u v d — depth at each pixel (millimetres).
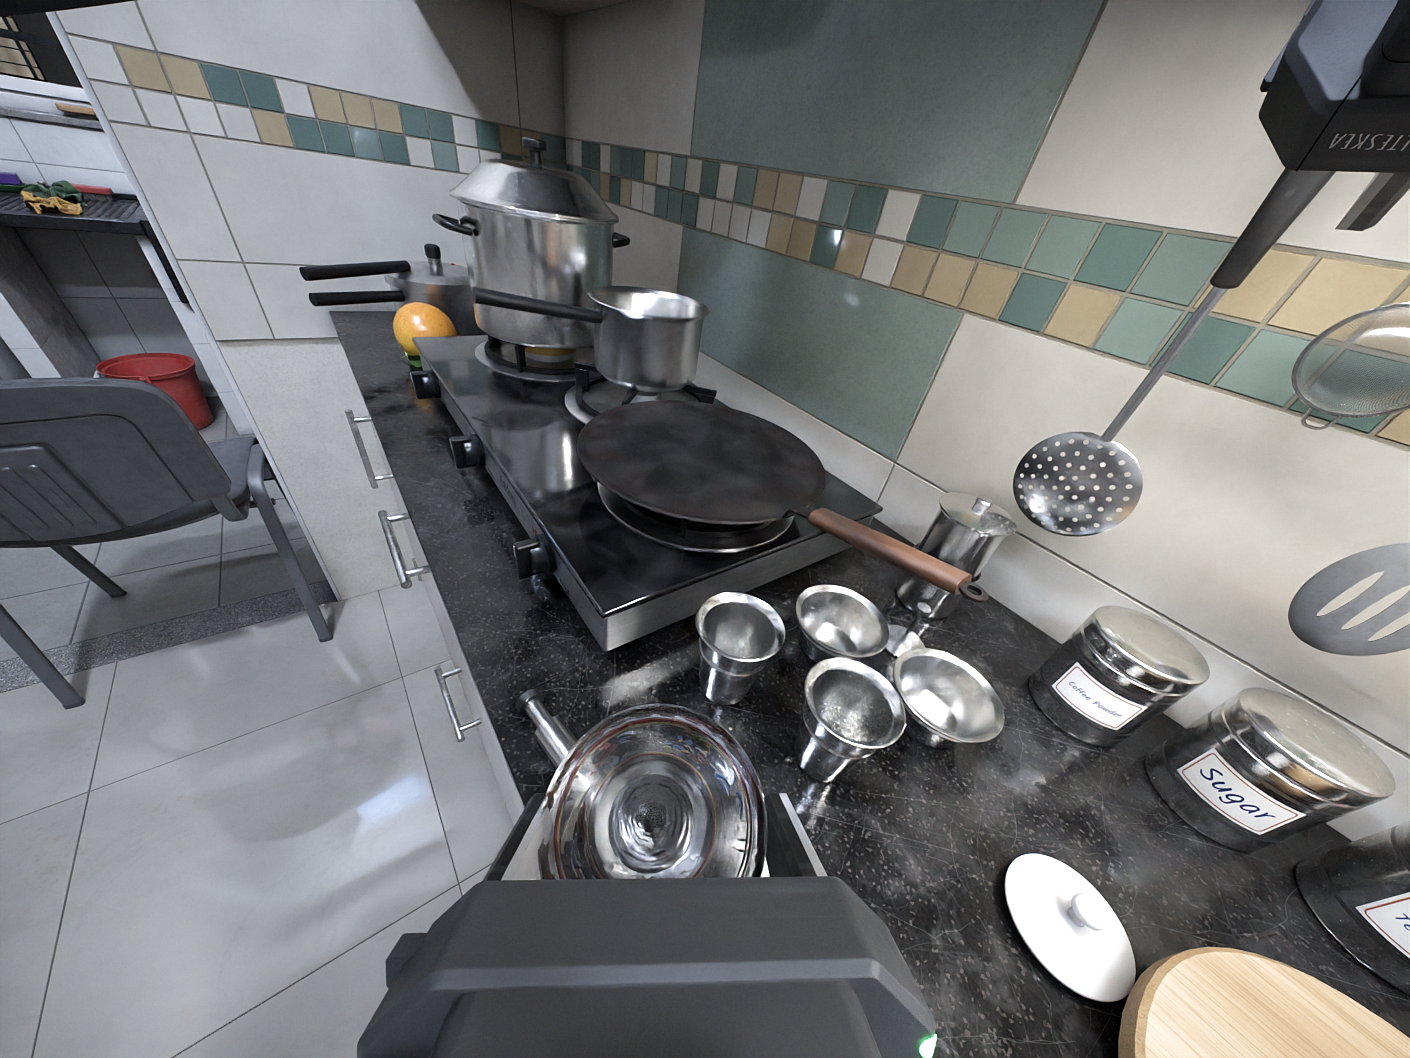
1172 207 394
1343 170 132
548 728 356
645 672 435
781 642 376
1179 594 459
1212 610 443
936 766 405
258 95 847
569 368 758
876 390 660
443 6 911
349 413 864
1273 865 381
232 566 1540
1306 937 342
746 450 535
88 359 1966
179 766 1071
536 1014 86
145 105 787
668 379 626
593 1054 80
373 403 761
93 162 1783
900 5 510
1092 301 451
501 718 380
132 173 823
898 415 644
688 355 626
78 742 1078
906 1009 96
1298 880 371
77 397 783
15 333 1619
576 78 1035
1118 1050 262
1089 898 308
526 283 651
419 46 923
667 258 953
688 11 740
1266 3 333
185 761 1080
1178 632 468
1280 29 331
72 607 1339
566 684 413
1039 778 411
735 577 474
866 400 677
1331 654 392
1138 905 342
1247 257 330
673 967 93
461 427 675
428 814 1071
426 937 108
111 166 1810
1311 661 402
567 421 632
